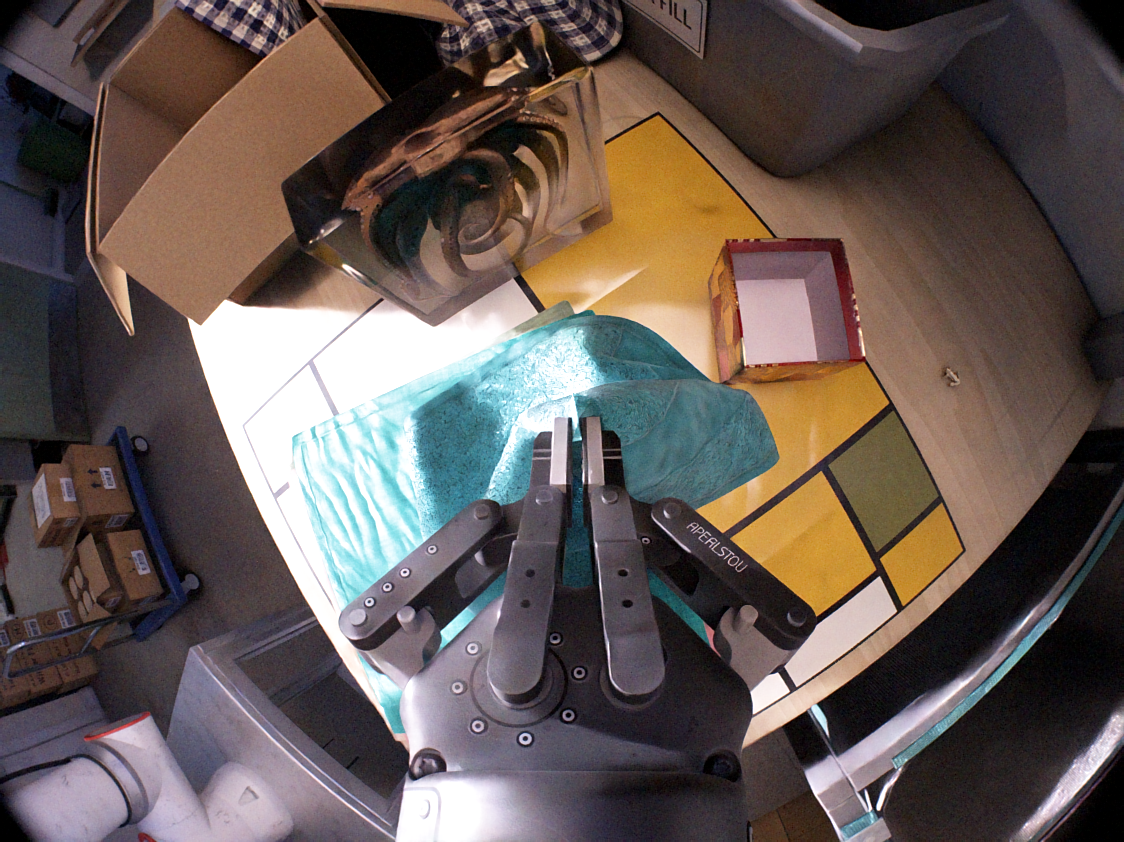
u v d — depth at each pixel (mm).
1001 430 233
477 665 101
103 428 1549
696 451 214
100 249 185
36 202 1576
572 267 289
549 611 106
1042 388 226
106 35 820
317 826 443
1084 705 225
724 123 265
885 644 240
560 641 106
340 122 217
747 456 237
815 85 171
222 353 336
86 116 1803
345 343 312
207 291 249
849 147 257
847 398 256
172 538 1419
